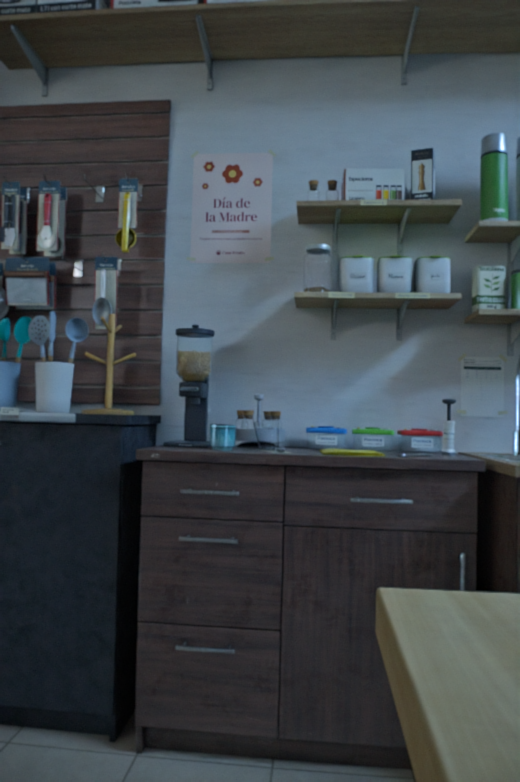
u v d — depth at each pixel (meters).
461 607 0.392
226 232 2.165
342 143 2.140
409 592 0.424
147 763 1.647
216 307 2.156
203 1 2.007
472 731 0.233
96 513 1.768
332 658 1.630
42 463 1.792
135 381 2.153
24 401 2.212
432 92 2.116
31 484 1.793
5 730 1.790
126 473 1.818
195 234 2.177
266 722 1.639
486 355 2.051
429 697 0.262
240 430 1.921
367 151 2.129
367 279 1.941
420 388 2.068
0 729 1.794
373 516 1.639
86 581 1.760
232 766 1.645
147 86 2.227
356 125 2.138
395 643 0.331
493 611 0.385
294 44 2.082
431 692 0.267
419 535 1.624
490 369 2.045
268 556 1.662
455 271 2.076
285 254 2.140
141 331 2.160
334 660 1.630
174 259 2.181
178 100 2.211
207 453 1.679
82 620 1.756
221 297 2.156
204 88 2.204
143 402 2.146
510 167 2.075
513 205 2.067
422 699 0.260
